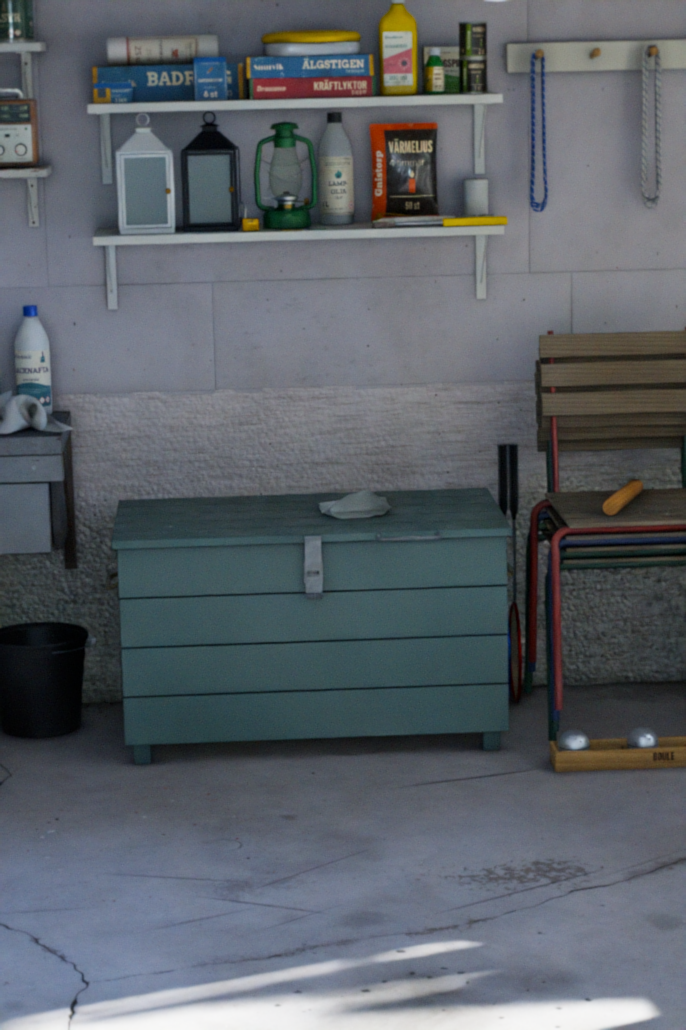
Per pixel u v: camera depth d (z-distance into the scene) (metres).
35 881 4.959
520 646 6.076
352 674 5.711
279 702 5.715
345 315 6.129
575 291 6.151
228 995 4.345
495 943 4.562
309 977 4.419
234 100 5.783
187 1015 4.260
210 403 6.156
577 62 6.023
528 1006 4.265
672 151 6.097
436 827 5.236
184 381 6.138
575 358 6.041
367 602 5.681
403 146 5.993
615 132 6.079
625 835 5.156
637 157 6.094
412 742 5.869
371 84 5.794
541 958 4.484
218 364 6.136
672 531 5.667
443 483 6.229
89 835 5.240
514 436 6.216
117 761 5.772
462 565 5.676
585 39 6.032
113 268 6.069
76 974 4.461
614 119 6.073
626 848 5.075
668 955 4.484
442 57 5.935
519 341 6.166
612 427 6.081
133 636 5.665
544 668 6.337
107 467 6.171
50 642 6.144
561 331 6.167
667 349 6.011
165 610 5.658
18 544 5.799
